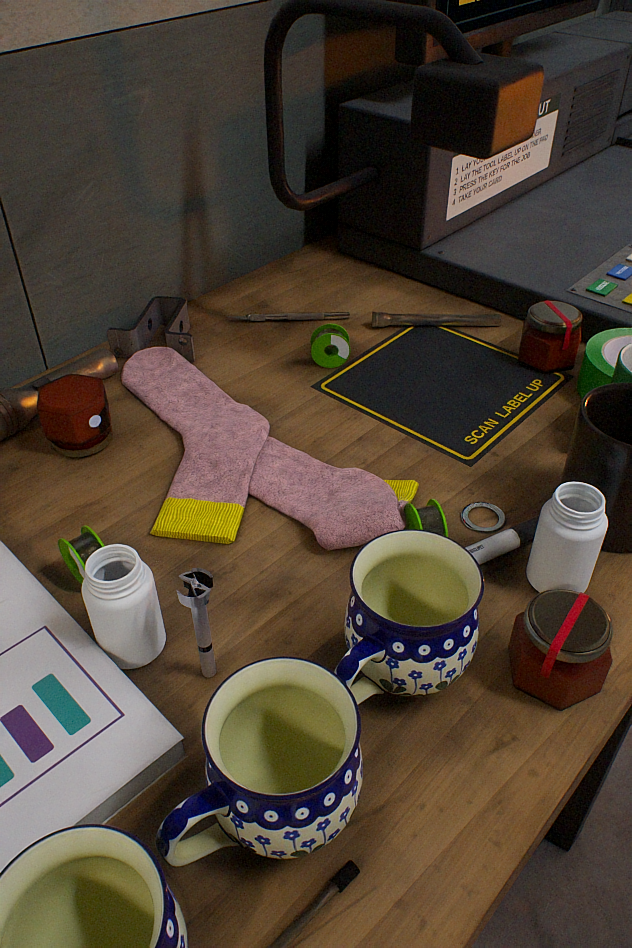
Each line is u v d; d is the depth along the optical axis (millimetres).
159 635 543
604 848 1346
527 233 1005
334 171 1063
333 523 617
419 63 883
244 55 864
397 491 669
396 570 540
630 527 604
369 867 440
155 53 780
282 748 481
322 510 646
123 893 408
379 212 977
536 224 1027
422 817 462
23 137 715
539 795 472
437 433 747
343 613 580
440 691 528
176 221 893
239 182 941
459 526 650
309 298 958
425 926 417
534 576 589
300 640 562
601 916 1263
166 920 335
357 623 489
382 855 445
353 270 1016
